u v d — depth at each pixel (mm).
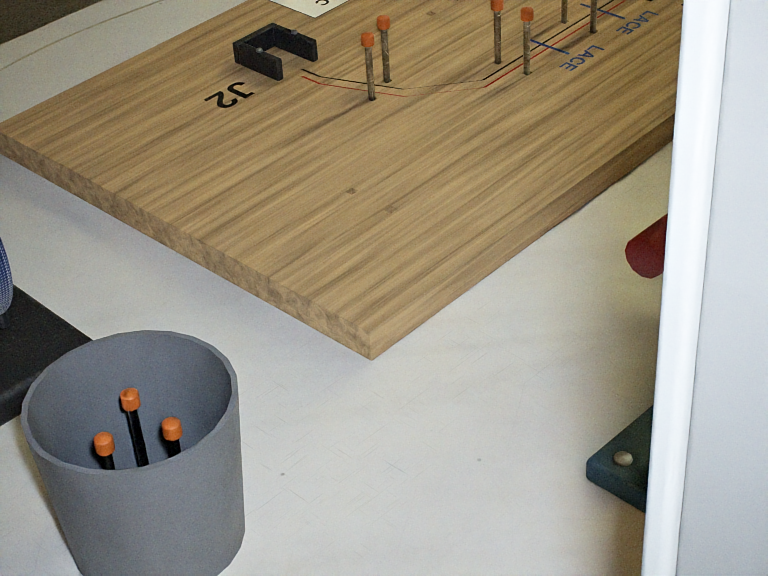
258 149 801
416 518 598
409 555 582
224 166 789
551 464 618
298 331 700
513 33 893
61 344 677
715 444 236
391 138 803
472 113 819
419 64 868
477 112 820
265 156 795
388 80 853
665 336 229
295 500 610
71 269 752
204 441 532
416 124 813
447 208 745
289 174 779
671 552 258
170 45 906
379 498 608
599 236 748
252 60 869
